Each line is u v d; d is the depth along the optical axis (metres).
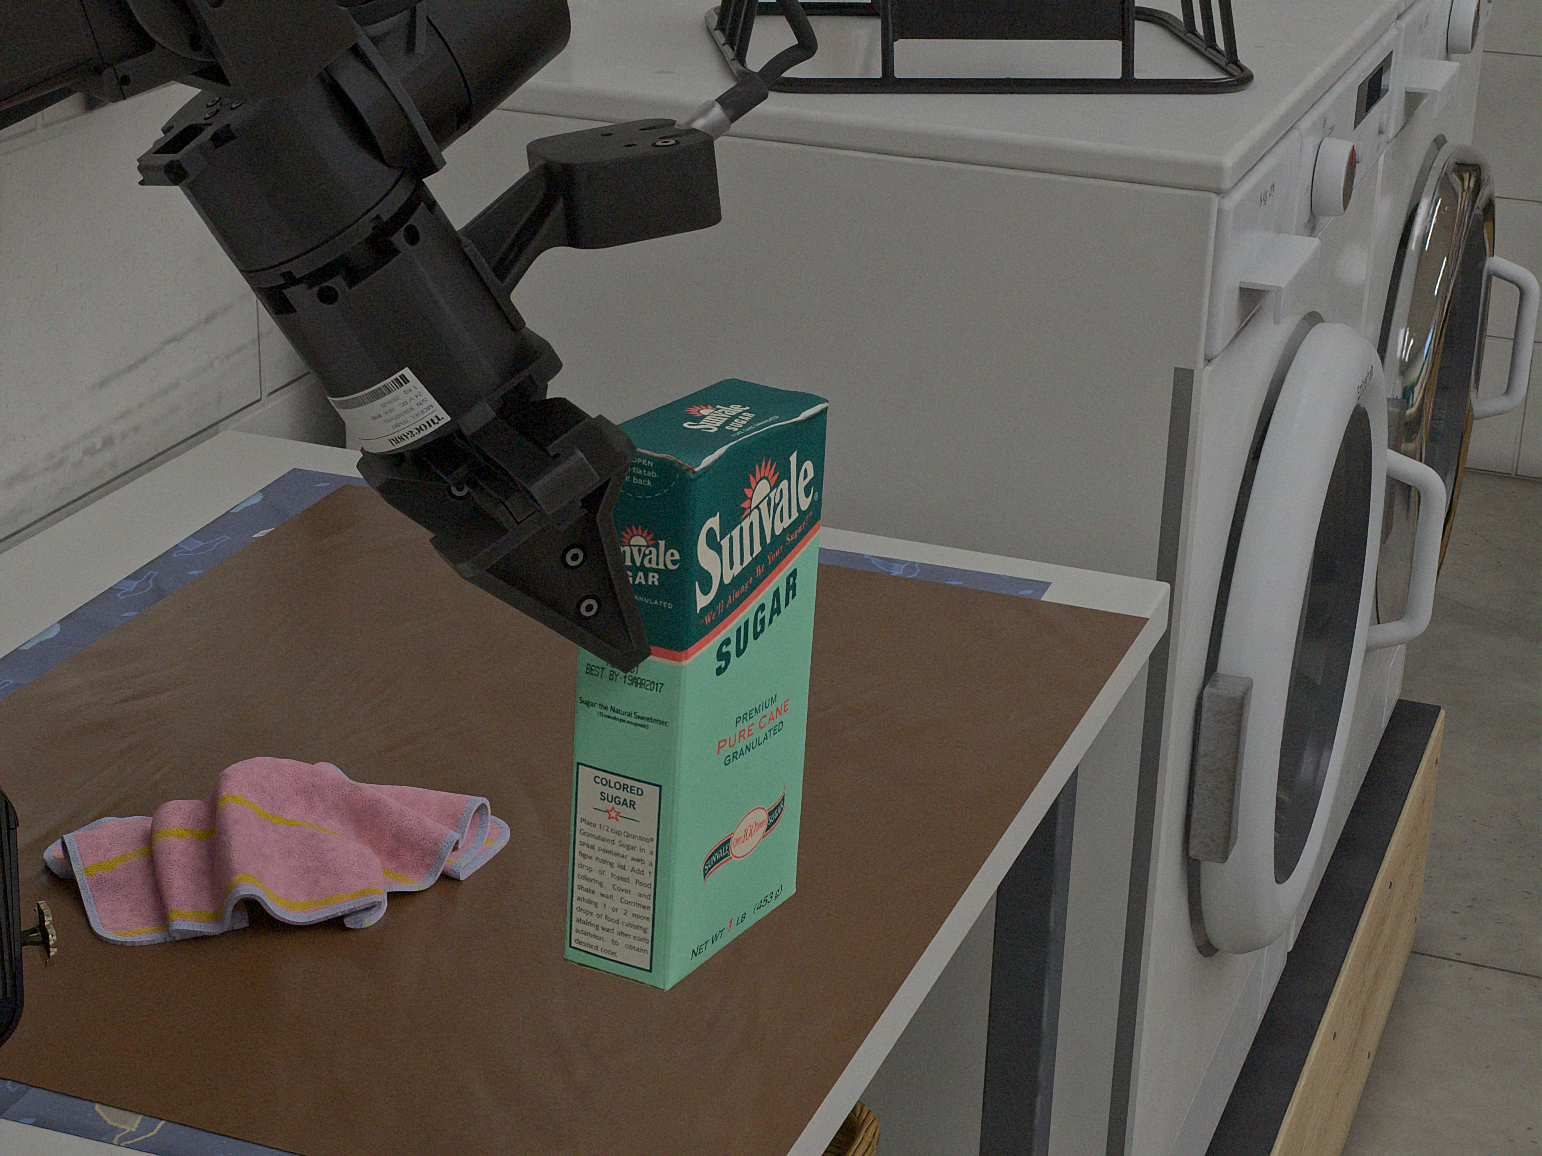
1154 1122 1.841
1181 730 1.700
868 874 1.229
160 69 0.696
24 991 1.115
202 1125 1.030
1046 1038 1.642
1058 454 1.645
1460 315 2.615
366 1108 1.044
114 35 0.690
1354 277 2.091
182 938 1.157
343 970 1.138
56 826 1.249
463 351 0.770
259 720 1.360
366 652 1.441
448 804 1.239
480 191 1.725
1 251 1.523
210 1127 1.029
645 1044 1.092
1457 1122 2.696
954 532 1.687
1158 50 1.834
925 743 1.358
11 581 1.521
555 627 0.802
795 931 1.180
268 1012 1.106
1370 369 1.903
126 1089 1.051
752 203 1.661
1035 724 1.382
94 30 0.686
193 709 1.369
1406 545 2.341
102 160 1.600
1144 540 1.644
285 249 0.746
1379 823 2.672
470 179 1.724
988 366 1.642
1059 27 1.692
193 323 1.721
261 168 0.733
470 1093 1.055
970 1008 1.800
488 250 0.791
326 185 0.740
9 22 0.666
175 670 1.412
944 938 1.205
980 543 1.683
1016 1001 1.635
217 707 1.372
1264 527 1.750
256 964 1.141
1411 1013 2.886
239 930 1.166
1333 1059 2.428
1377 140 2.062
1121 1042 1.768
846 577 1.558
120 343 1.648
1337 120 1.868
